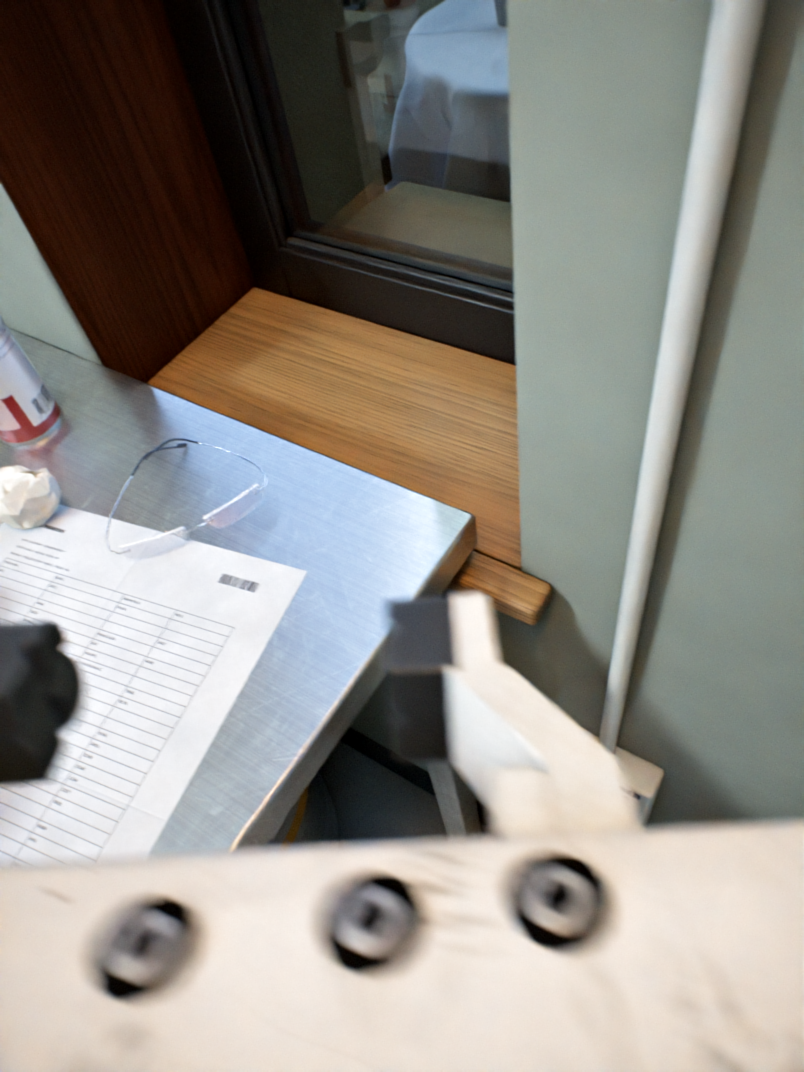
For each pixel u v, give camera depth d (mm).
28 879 68
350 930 61
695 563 530
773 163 319
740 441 433
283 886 65
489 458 744
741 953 58
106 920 63
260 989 58
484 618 106
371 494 663
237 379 867
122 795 527
